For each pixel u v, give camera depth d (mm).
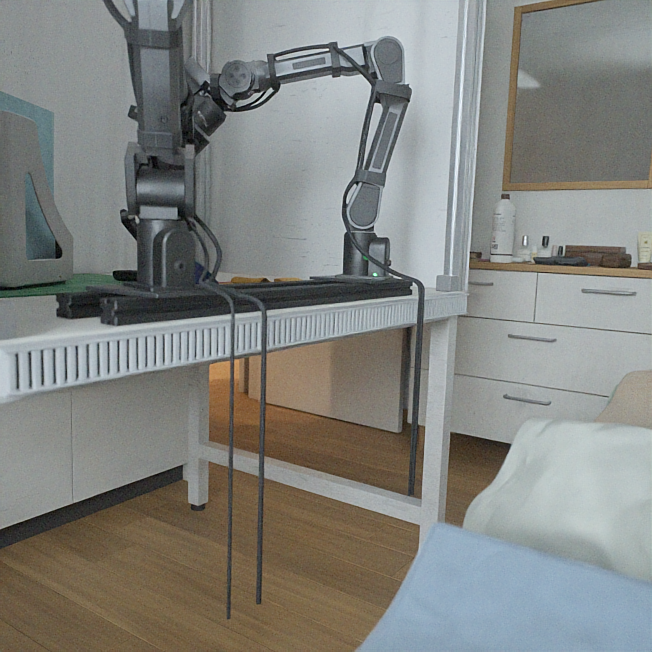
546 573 456
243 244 1921
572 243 2667
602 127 2551
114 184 1742
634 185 2497
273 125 1824
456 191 1479
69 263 1289
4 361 591
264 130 1845
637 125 2481
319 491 1754
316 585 1629
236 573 1674
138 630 1419
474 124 1468
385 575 1691
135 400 2017
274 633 1425
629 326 2174
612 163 2543
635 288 2153
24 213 1111
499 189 2817
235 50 1877
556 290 2298
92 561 1711
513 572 463
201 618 1472
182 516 2004
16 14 1486
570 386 2301
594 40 2538
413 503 1603
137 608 1502
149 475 2096
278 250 1844
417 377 1224
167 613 1487
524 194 2758
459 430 2558
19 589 1565
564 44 2602
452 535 500
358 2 1644
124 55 1727
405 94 1178
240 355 909
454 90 1451
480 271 2450
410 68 1578
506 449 2776
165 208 822
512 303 2392
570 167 2632
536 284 2339
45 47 1544
